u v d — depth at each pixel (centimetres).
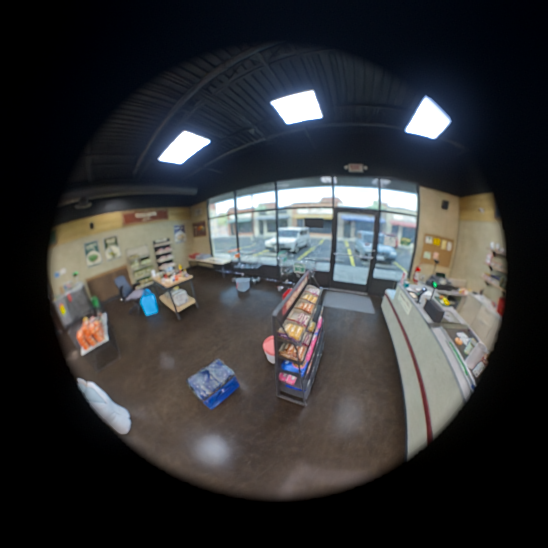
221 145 273.4
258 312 273.7
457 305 123.4
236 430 74.2
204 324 230.2
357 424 69.6
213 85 79.2
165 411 72.1
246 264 430.6
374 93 72.3
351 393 105.4
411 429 34.4
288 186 433.8
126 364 105.2
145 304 227.4
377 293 304.2
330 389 116.1
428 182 162.9
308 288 153.4
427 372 59.6
